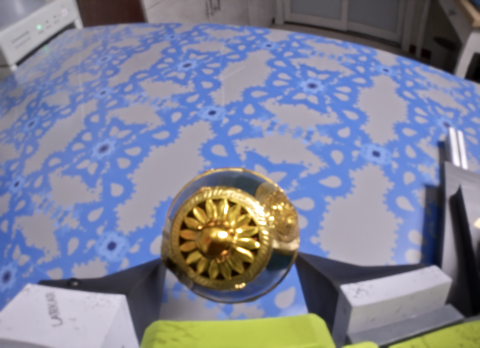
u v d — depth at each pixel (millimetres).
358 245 228
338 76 385
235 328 51
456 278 167
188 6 1286
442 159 274
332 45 449
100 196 289
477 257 159
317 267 109
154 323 54
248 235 102
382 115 326
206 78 408
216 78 405
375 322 73
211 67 427
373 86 366
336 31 2301
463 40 865
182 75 421
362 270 96
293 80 385
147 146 329
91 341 59
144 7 1042
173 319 205
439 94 350
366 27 2200
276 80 388
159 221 263
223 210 104
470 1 881
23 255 248
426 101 340
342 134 311
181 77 417
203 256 92
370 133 308
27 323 61
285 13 2418
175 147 322
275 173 285
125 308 80
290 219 118
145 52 494
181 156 313
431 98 344
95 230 263
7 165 345
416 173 266
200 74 417
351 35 2244
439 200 242
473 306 149
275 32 493
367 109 335
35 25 697
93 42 585
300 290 211
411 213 239
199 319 204
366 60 413
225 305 210
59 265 240
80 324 65
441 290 72
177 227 108
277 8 2337
